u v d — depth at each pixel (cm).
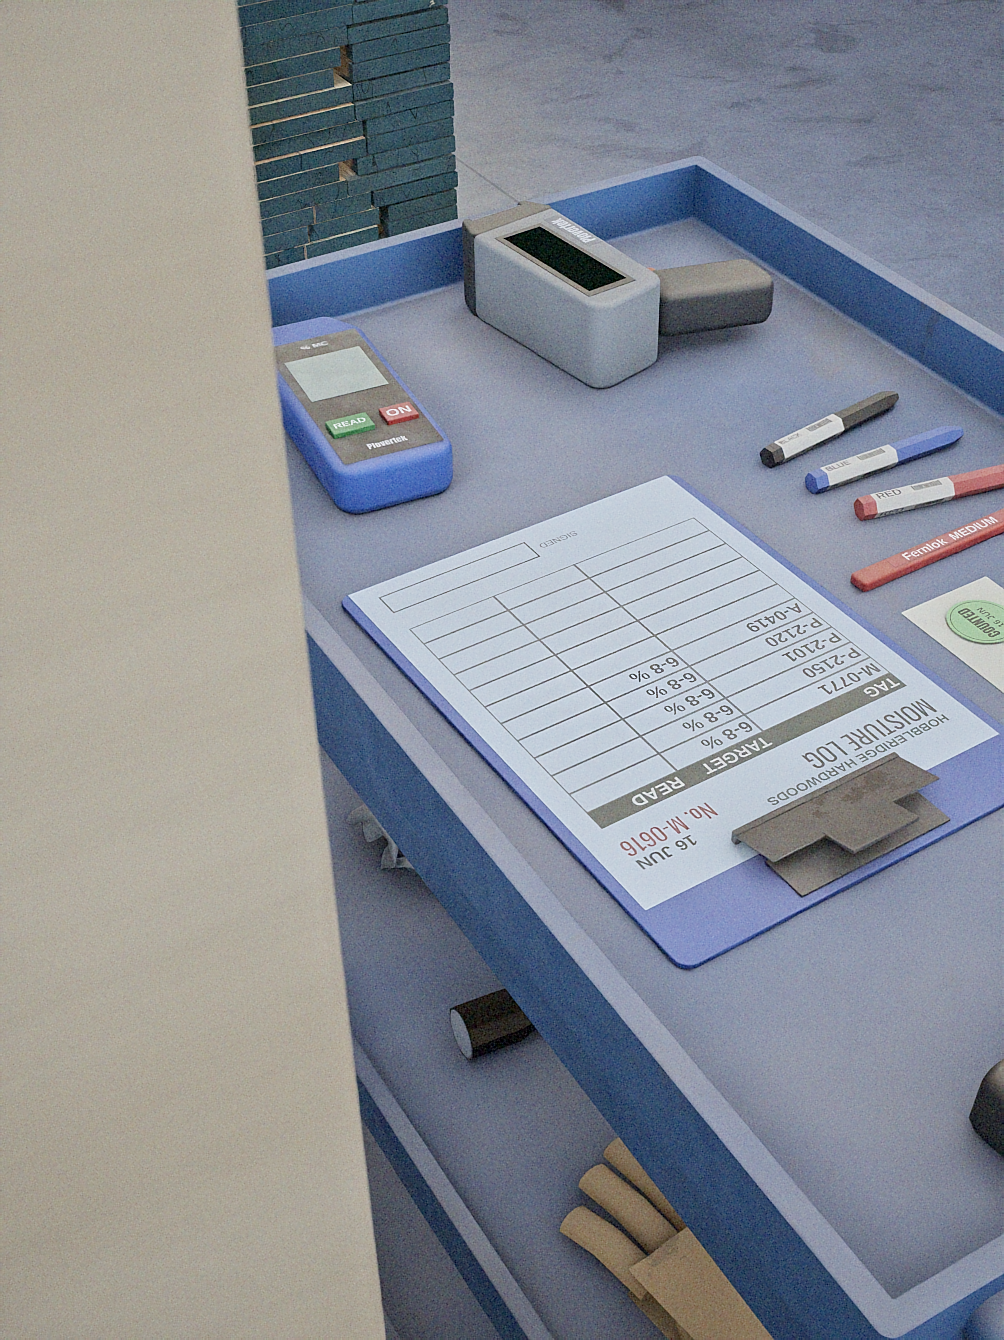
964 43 396.6
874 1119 70.7
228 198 10.7
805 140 355.7
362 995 121.7
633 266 114.7
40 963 13.4
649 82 380.7
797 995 75.7
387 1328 133.4
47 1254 15.4
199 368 11.3
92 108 10.0
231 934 14.3
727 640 94.0
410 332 121.1
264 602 12.6
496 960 89.6
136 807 13.0
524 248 116.7
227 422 11.6
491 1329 137.9
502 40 401.7
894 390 114.2
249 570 12.4
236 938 14.4
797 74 383.2
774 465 107.2
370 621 95.8
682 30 405.0
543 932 73.8
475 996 121.5
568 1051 84.8
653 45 397.8
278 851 14.1
